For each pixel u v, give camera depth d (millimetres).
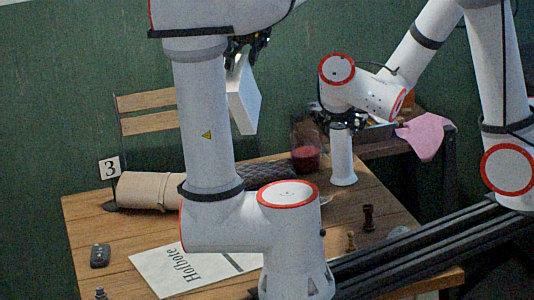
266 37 2384
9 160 3166
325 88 2210
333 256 2192
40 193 3232
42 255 3312
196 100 1812
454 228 2191
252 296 1997
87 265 2261
